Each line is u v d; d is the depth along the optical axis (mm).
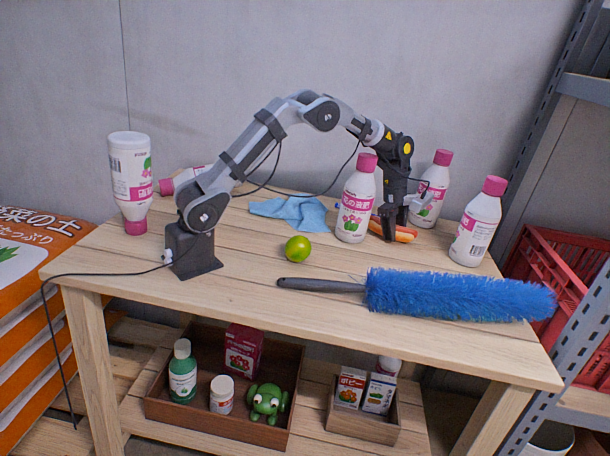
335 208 1027
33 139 1182
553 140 952
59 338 1053
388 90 957
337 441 1032
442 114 964
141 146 677
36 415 999
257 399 997
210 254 696
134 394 1069
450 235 981
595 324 607
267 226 883
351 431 1035
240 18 933
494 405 647
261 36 944
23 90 1111
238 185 982
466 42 883
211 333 1236
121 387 1179
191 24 957
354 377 1081
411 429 1096
